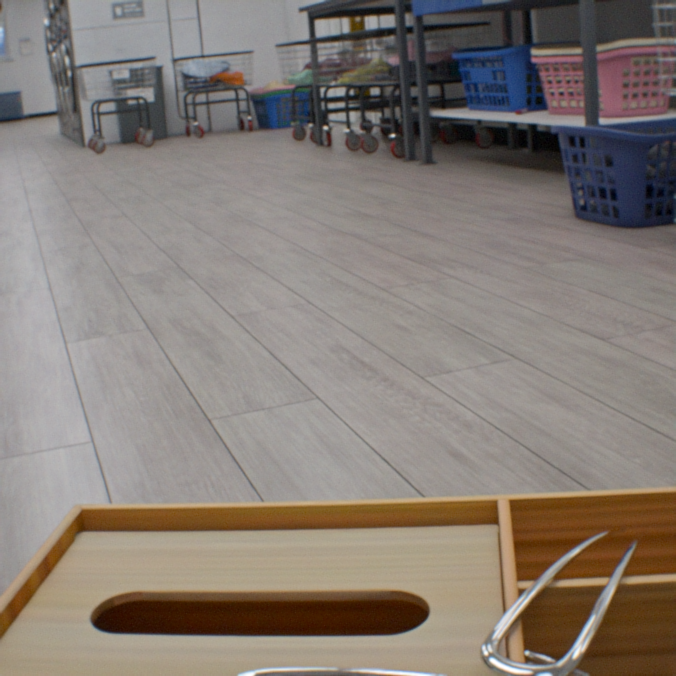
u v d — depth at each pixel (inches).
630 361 62.16
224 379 65.59
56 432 58.13
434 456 50.32
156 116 314.80
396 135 191.08
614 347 65.26
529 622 13.47
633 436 50.43
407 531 16.01
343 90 303.04
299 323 77.92
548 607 13.37
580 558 16.23
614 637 13.41
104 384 66.63
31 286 101.70
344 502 16.46
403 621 16.94
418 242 106.58
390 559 15.15
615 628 13.37
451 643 12.78
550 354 64.98
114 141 321.86
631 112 134.39
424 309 78.93
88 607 14.35
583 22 123.15
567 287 82.14
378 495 46.41
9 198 189.14
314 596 14.45
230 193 161.82
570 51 138.51
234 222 131.09
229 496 47.60
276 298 86.78
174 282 97.07
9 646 13.38
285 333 75.41
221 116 332.35
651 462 47.11
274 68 334.65
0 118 737.96
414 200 136.85
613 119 132.58
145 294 92.94
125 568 15.48
